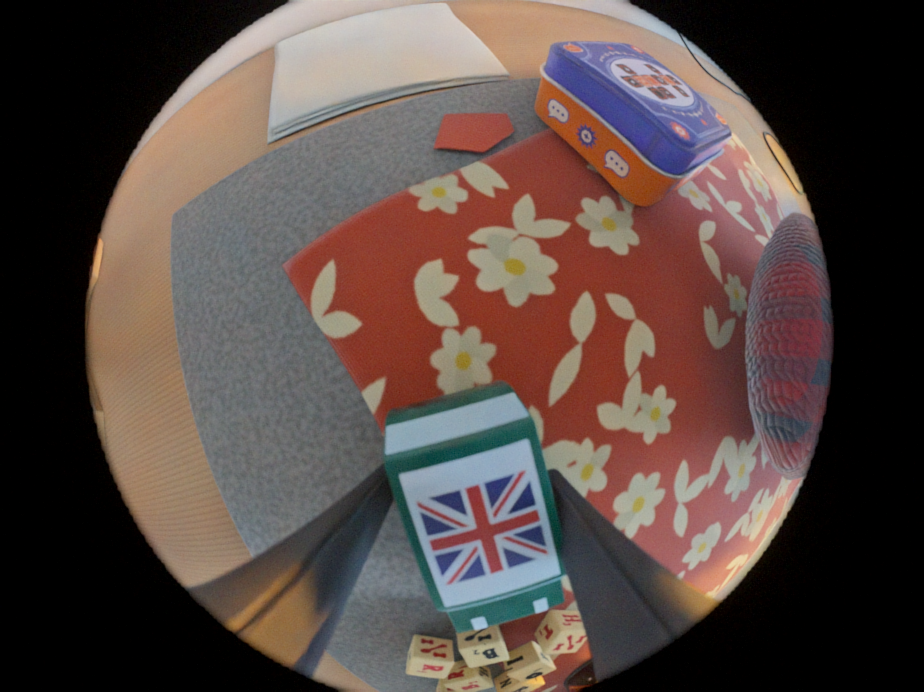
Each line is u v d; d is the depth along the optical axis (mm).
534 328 111
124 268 118
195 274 108
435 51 150
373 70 144
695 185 132
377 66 145
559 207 121
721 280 122
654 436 107
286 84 141
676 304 117
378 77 142
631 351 112
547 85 108
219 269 109
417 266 113
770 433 68
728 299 120
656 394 110
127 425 103
